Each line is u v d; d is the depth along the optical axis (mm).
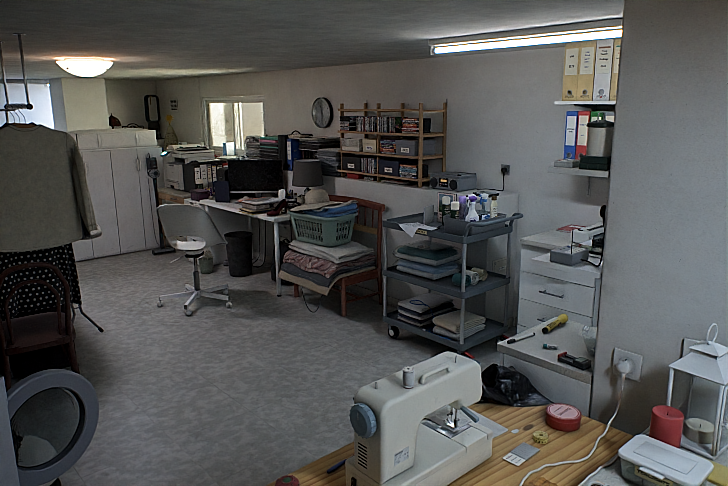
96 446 3025
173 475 2782
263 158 6301
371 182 5035
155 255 6832
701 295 1590
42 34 2945
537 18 2549
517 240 4444
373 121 4942
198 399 3495
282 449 2982
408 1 2083
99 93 7860
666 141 1596
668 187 1610
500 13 2392
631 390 1781
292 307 5050
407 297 4918
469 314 4133
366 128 5021
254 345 4266
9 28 2703
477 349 4159
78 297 3615
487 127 4488
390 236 4958
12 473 1806
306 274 4889
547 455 1630
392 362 3965
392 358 4027
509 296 4505
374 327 4584
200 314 4905
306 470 1574
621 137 1685
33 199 3147
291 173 5902
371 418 1335
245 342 4321
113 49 3784
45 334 3257
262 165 5903
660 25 1562
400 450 1389
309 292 5445
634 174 1674
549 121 4094
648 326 1712
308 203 5048
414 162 4916
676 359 1666
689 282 1608
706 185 1539
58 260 3521
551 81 4037
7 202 3058
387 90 5222
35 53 4018
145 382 3715
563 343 2130
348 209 4971
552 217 4193
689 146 1555
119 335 4476
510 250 4018
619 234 1734
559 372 1960
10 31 2813
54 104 7918
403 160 4888
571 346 2103
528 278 3734
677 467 1294
